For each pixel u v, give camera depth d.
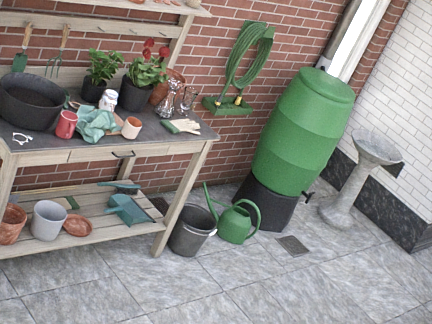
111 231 3.661
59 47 3.337
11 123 2.942
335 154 5.739
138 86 3.484
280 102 4.482
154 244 3.982
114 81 3.624
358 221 5.435
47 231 3.329
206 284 3.985
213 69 4.191
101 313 3.439
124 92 3.445
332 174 5.772
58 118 3.140
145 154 3.380
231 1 3.925
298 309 4.133
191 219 4.242
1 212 2.973
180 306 3.729
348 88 4.499
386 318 4.424
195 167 3.712
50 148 2.904
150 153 3.400
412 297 4.774
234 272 4.195
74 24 3.232
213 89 4.309
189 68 4.046
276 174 4.533
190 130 3.548
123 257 3.889
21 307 3.249
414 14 5.157
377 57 5.378
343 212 5.215
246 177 4.800
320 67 4.806
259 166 4.611
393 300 4.643
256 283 4.189
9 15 2.970
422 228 5.210
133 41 3.630
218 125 4.573
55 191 3.758
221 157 4.824
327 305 4.288
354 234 5.221
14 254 3.203
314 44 4.716
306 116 4.330
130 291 3.669
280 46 4.482
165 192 4.648
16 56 3.099
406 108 5.257
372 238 5.282
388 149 5.138
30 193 3.641
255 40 4.081
